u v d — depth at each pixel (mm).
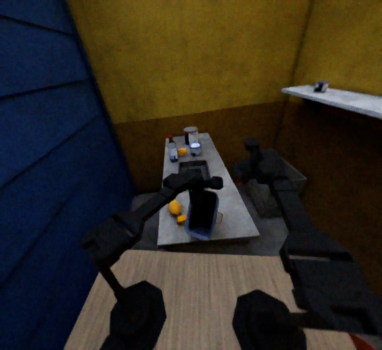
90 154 1362
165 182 506
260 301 500
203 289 613
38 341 773
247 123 1823
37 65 914
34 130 856
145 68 1488
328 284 230
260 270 640
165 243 786
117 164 1910
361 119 1017
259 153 457
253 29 1345
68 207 1055
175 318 555
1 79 715
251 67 1504
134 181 2284
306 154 1505
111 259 324
